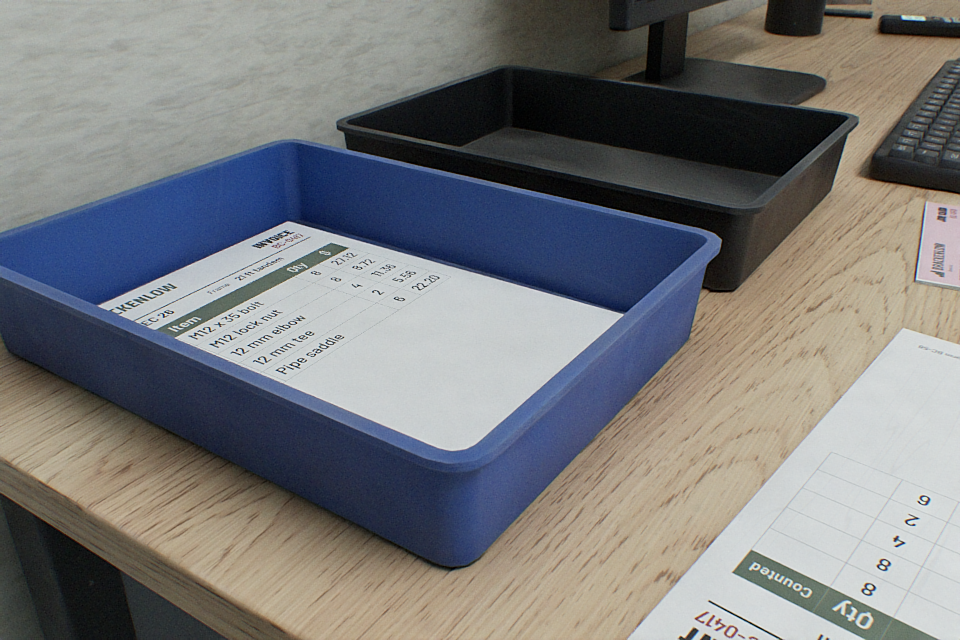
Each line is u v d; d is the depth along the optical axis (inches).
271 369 18.19
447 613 12.70
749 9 58.74
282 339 19.29
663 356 18.26
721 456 15.94
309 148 24.56
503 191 21.38
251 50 25.13
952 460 15.71
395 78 30.67
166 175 23.87
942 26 49.69
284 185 25.15
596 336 19.37
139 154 23.00
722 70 40.89
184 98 23.69
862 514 14.46
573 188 22.70
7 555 22.93
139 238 21.59
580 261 20.81
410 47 30.89
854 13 55.64
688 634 12.27
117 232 21.06
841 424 16.70
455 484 12.39
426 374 18.00
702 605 12.74
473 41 33.89
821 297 21.50
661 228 19.36
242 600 12.95
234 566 13.54
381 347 18.97
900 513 14.48
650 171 29.42
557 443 14.72
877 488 15.04
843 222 25.75
